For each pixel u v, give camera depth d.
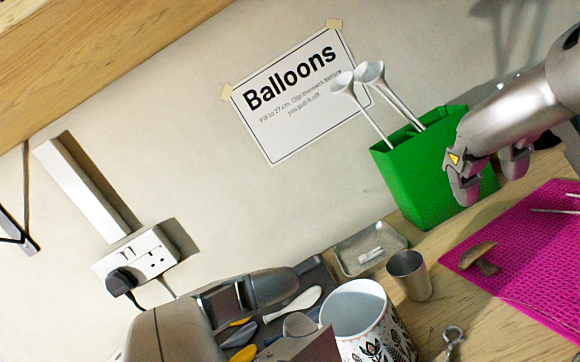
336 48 0.535
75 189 0.539
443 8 0.533
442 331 0.327
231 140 0.562
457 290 0.367
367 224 0.623
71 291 0.612
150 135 0.550
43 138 0.538
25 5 0.266
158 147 0.556
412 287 0.367
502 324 0.304
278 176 0.585
